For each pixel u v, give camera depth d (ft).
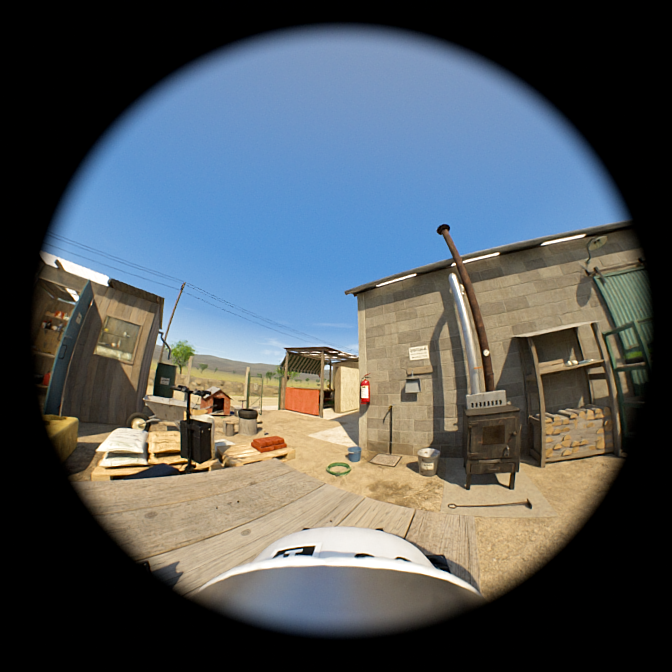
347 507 0.942
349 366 29.923
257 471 1.382
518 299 5.543
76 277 2.893
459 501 2.741
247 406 16.972
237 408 13.290
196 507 0.615
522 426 4.207
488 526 1.628
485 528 1.611
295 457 6.662
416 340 8.261
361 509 0.911
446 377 6.906
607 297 2.562
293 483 1.265
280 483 1.231
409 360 8.193
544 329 4.553
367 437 8.161
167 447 3.049
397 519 0.757
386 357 8.970
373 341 9.704
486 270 6.765
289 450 6.527
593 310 3.070
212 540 0.417
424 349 7.876
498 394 4.157
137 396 5.246
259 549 0.456
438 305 8.011
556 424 2.833
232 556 0.364
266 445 6.236
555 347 4.097
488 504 2.243
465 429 4.312
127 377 4.964
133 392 5.073
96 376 3.578
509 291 5.878
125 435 2.383
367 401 8.365
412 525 0.672
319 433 11.194
